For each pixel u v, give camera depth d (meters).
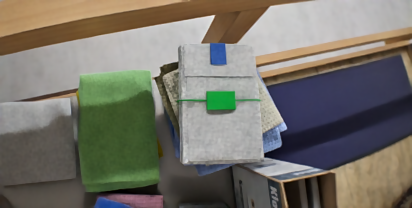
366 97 1.413
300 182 0.375
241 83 0.406
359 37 0.966
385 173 1.324
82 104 0.536
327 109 1.374
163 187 0.566
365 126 1.372
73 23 0.368
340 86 1.412
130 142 0.533
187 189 0.570
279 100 1.360
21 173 0.514
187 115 0.387
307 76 1.402
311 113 1.360
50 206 0.535
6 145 0.519
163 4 0.381
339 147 1.330
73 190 0.548
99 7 0.371
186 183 0.572
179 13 0.419
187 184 0.572
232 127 0.388
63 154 0.521
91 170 0.509
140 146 0.533
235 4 0.432
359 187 1.294
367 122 1.378
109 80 0.542
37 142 0.533
